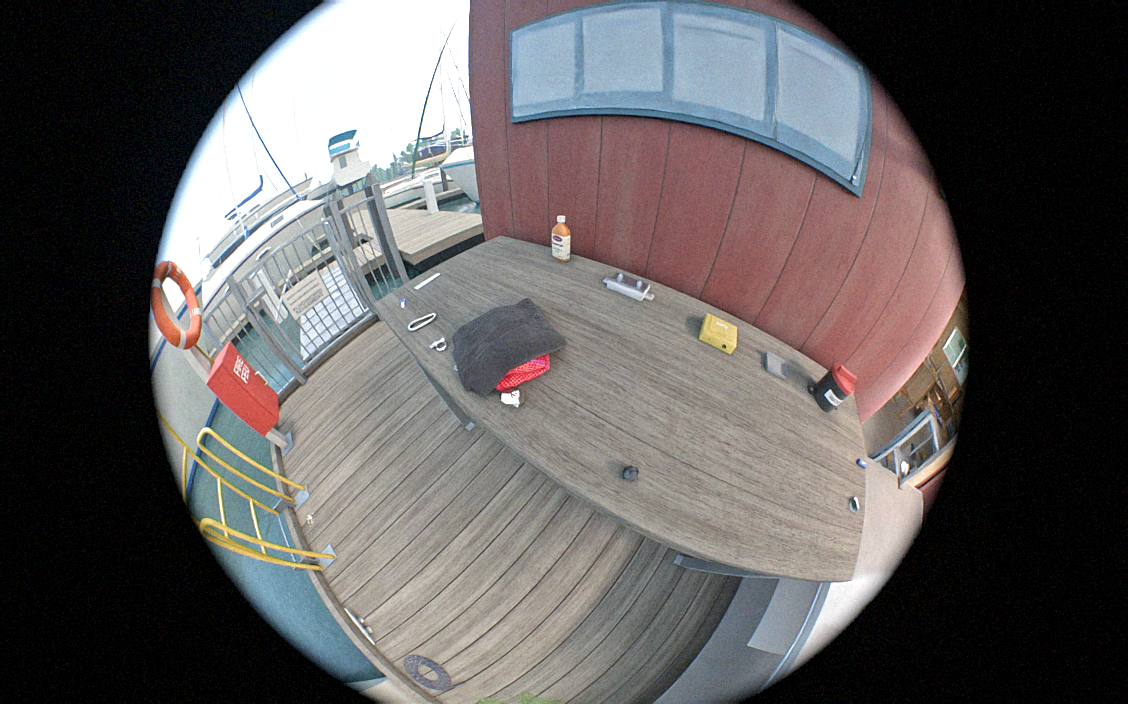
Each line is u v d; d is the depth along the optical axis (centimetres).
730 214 42.3
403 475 94.8
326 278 252.4
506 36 31.4
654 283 65.3
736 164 33.7
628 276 62.4
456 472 100.8
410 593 47.6
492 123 61.0
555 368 42.9
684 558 64.7
